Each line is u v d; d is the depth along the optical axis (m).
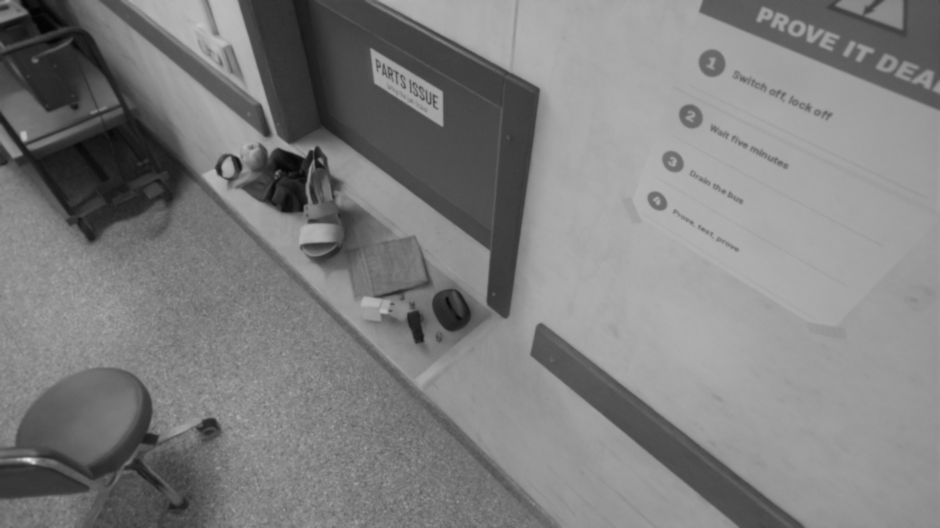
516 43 0.809
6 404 2.109
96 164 2.626
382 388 2.181
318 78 1.548
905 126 0.518
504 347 1.380
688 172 0.716
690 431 1.017
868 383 0.696
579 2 0.697
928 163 0.521
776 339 0.762
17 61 2.218
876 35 0.497
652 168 0.754
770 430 0.867
